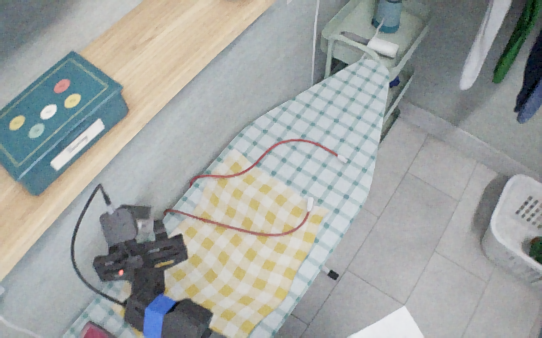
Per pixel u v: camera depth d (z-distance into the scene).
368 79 1.252
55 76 0.599
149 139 1.038
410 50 1.474
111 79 0.589
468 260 1.872
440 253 1.898
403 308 0.970
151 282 0.598
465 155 2.154
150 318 0.553
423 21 1.627
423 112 2.142
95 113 0.573
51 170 0.561
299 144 1.146
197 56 0.688
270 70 1.412
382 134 2.128
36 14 0.595
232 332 0.911
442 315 1.755
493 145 2.003
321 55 1.741
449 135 2.139
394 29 1.575
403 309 0.969
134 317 0.563
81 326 0.922
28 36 0.604
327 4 1.520
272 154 1.133
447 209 2.006
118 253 0.655
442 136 2.178
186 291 0.958
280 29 1.317
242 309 0.936
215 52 0.711
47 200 0.567
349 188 1.076
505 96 1.746
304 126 1.174
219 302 0.945
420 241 1.933
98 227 1.036
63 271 0.993
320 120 1.183
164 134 1.083
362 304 1.803
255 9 0.744
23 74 0.633
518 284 1.795
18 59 0.610
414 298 1.802
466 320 1.734
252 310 0.934
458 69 1.817
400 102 2.197
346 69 1.274
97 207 0.993
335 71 1.878
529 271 1.817
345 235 1.966
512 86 1.682
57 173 0.574
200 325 0.533
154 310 0.551
